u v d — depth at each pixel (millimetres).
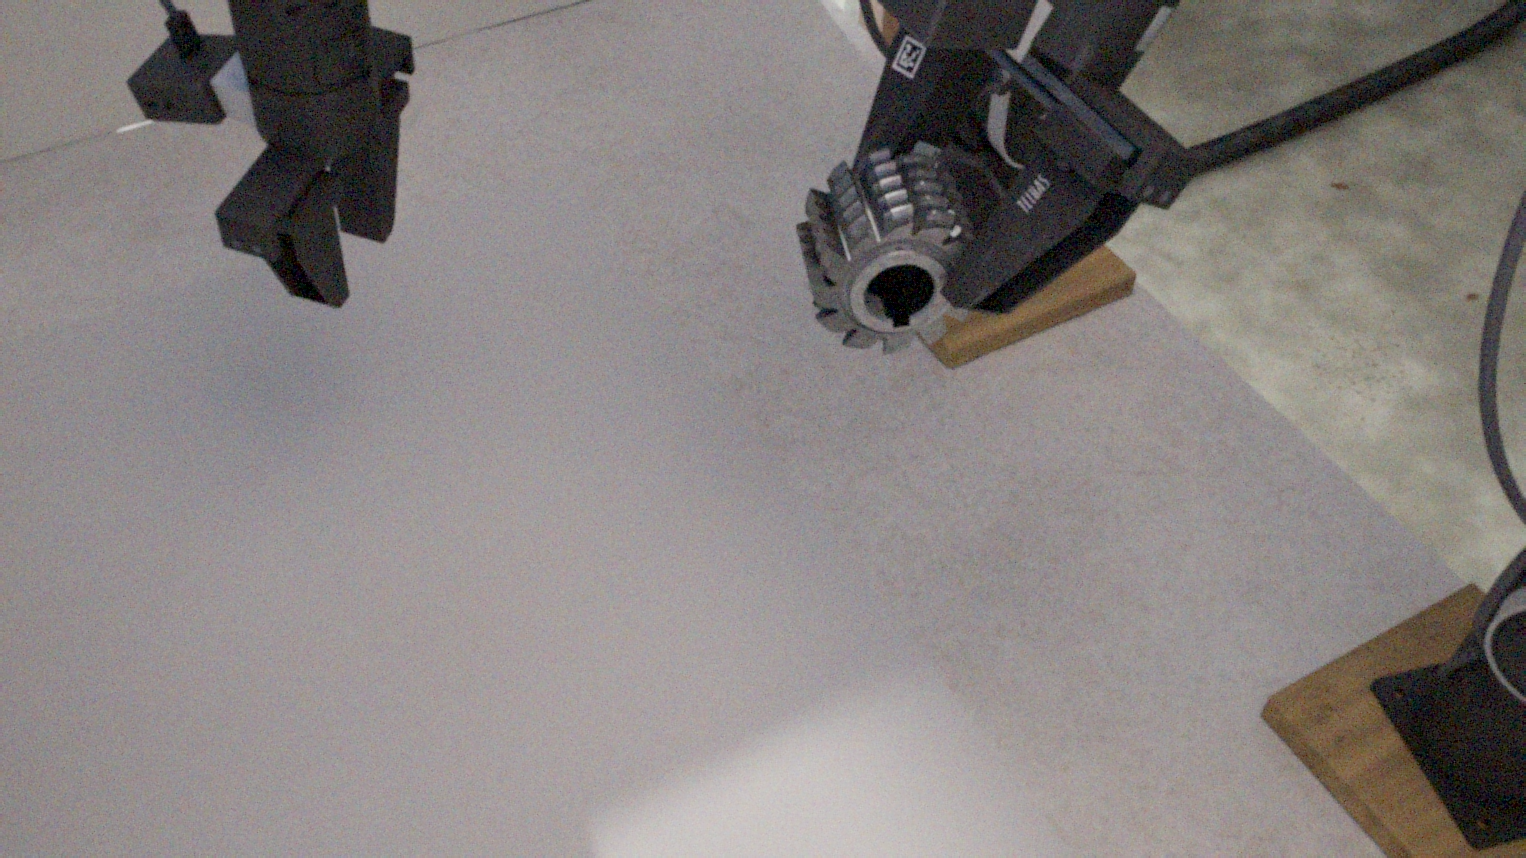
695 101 1029
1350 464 1850
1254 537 769
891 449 807
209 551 749
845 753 676
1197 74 2441
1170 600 740
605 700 693
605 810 654
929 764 673
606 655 710
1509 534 1777
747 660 710
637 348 856
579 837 645
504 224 931
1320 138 2324
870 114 576
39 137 968
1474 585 728
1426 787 651
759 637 719
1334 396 1932
